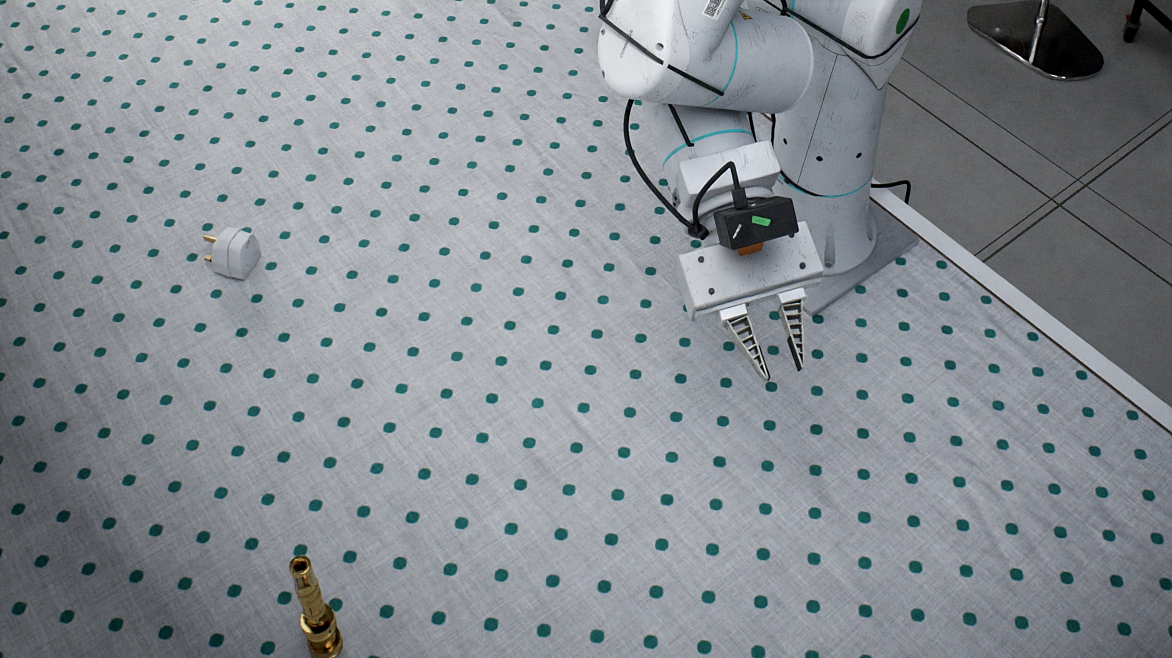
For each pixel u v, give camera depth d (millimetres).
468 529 1273
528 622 1197
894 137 2886
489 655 1169
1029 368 1465
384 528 1269
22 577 1196
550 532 1276
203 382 1398
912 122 2929
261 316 1477
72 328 1446
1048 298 2521
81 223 1578
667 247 1595
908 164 2817
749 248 1213
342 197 1639
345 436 1353
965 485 1338
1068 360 1476
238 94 1790
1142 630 1210
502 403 1398
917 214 1663
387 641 1174
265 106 1772
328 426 1362
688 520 1294
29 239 1551
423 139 1733
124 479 1293
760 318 1511
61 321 1453
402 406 1388
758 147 1239
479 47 1897
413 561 1242
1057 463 1363
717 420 1393
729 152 1233
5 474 1287
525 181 1678
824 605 1224
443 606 1205
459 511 1289
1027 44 3156
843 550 1273
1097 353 1489
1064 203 2737
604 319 1500
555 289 1533
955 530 1295
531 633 1188
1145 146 2894
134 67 1827
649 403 1408
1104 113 2982
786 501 1316
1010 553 1275
